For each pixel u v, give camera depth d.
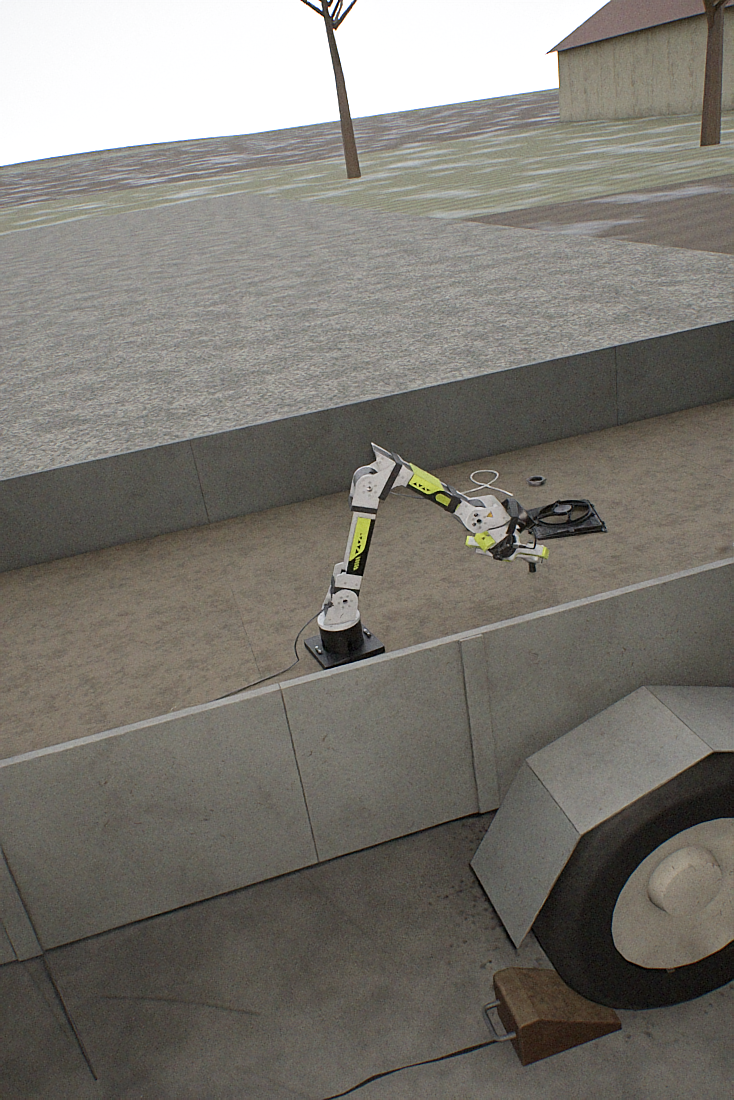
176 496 2.759
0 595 2.549
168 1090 1.674
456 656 1.458
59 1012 1.866
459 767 1.547
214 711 1.372
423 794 1.547
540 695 1.537
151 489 2.729
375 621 2.106
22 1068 1.760
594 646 1.529
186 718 1.363
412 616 2.102
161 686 1.981
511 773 1.585
